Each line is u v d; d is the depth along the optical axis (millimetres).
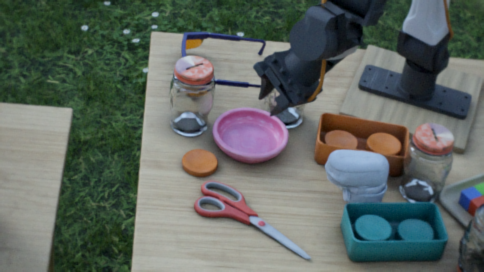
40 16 3085
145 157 1769
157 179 1732
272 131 1838
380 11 1531
